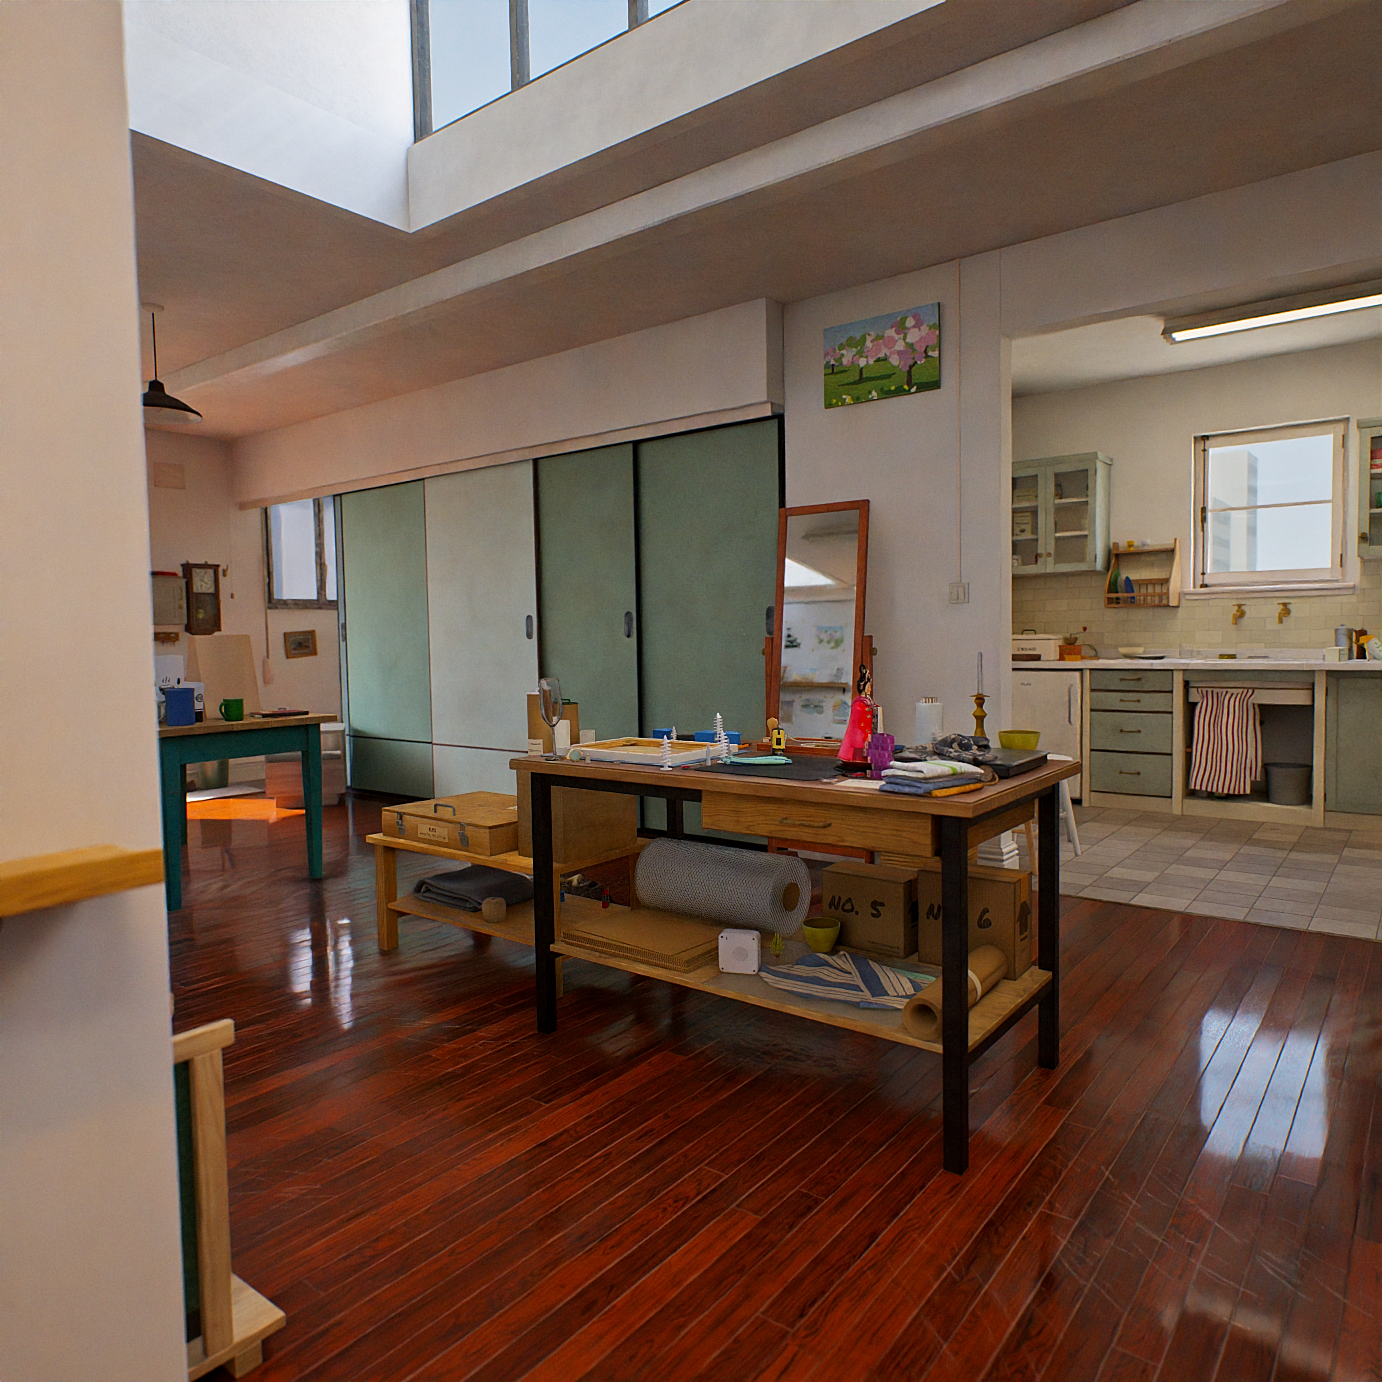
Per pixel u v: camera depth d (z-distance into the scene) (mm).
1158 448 6090
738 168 3168
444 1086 2373
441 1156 2053
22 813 1047
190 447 7294
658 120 2955
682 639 5088
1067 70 2534
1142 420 6138
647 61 2969
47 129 1054
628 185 3379
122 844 1127
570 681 5562
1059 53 2544
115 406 1113
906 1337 1503
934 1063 2450
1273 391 5698
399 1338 1520
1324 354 5537
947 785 1929
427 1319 1562
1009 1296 1591
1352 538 5502
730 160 3186
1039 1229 1767
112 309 1108
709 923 2839
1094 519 6049
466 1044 2616
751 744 2851
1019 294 3957
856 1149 2050
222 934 3639
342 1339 1521
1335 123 3045
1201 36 2366
